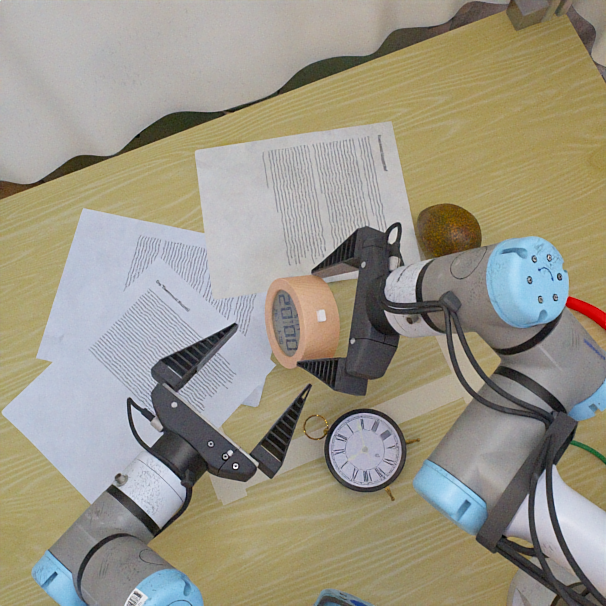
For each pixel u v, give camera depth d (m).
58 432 0.818
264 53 0.826
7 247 0.875
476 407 0.493
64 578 0.542
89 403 0.826
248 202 0.883
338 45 0.906
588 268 0.856
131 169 0.897
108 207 0.885
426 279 0.504
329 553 0.782
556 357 0.478
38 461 0.811
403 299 0.524
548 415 0.471
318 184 0.885
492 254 0.453
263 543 0.786
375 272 0.587
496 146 0.897
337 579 0.776
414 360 0.833
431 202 0.880
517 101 0.912
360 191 0.883
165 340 0.842
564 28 0.936
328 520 0.791
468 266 0.469
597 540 0.430
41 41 0.659
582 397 0.494
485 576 0.774
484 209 0.877
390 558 0.780
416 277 0.516
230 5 0.719
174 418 0.630
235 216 0.879
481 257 0.463
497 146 0.897
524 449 0.472
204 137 0.906
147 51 0.774
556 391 0.479
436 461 0.484
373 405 0.821
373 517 0.791
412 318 0.513
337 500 0.796
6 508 0.799
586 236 0.866
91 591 0.517
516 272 0.434
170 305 0.852
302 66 0.924
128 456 0.811
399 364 0.832
